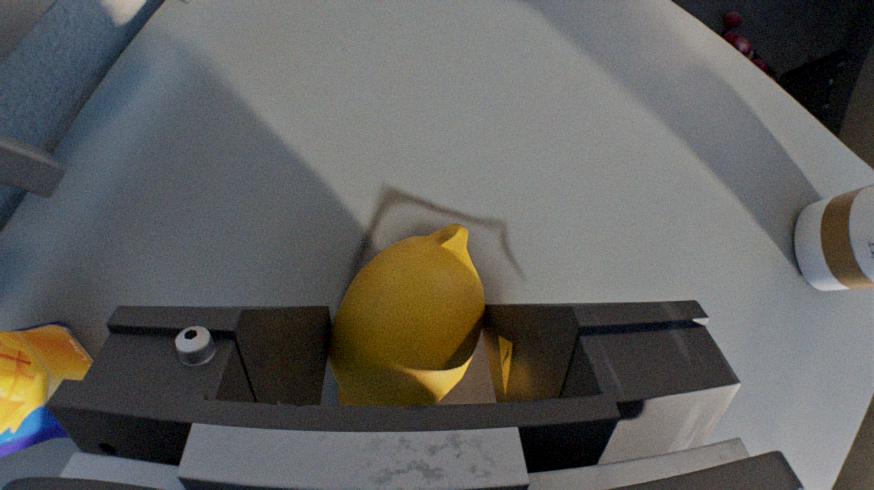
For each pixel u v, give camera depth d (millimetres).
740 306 192
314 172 192
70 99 196
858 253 155
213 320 69
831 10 1403
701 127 203
